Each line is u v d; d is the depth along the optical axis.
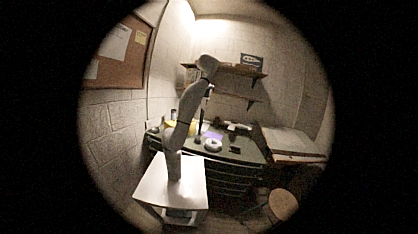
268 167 1.542
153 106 0.912
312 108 0.995
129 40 0.368
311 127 1.076
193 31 1.190
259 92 1.254
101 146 0.357
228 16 0.958
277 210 0.296
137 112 0.699
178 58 1.115
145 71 0.644
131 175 0.636
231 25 1.017
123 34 0.296
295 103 1.106
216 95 1.440
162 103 1.066
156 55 0.716
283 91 1.130
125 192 0.511
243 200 0.872
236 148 0.785
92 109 0.281
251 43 1.050
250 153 0.760
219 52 1.228
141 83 0.655
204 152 0.712
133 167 0.676
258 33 0.951
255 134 1.446
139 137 0.764
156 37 0.588
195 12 0.963
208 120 1.587
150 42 0.552
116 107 0.471
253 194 0.953
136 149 0.728
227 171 0.717
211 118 1.564
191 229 0.480
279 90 1.148
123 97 0.517
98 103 0.319
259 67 1.142
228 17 0.966
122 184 0.501
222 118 1.518
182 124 0.332
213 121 1.481
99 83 0.290
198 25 1.132
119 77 0.426
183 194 0.342
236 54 1.175
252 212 0.670
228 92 1.129
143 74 0.641
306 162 0.505
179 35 0.916
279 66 1.035
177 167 0.390
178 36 0.907
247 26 0.954
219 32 1.110
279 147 0.743
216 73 1.341
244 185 0.726
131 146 0.662
